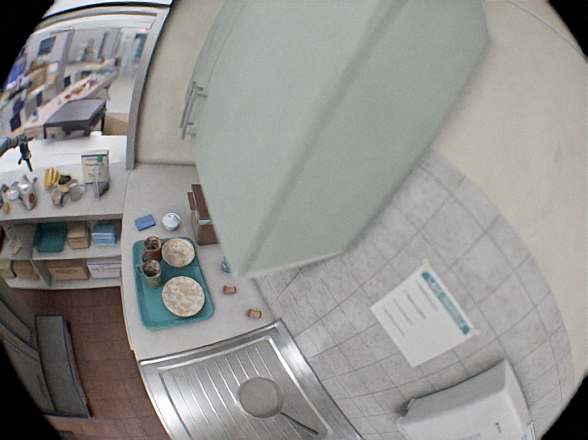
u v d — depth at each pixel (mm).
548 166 162
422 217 390
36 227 503
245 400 501
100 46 4789
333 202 315
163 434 538
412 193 406
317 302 633
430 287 371
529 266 202
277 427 460
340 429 509
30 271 418
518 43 125
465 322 299
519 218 227
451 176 336
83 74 2365
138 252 699
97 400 397
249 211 273
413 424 248
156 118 961
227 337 670
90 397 367
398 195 431
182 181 1184
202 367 534
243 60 301
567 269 120
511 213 241
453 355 305
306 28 178
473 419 146
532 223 203
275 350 724
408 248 416
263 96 244
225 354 618
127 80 4508
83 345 621
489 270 274
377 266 476
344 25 140
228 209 330
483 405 146
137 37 6449
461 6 109
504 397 117
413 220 406
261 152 247
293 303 726
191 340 586
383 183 366
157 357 464
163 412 323
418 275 394
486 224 283
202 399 440
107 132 1276
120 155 1016
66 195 572
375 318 475
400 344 413
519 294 213
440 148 349
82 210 613
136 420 501
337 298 572
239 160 295
